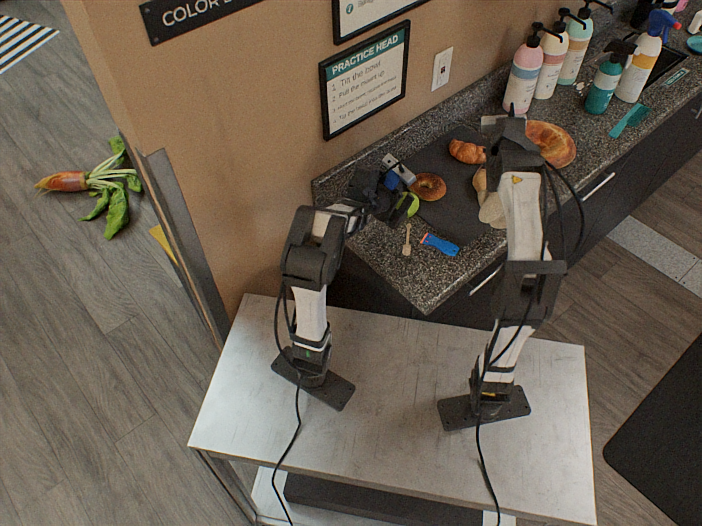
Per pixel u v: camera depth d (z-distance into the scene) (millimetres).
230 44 1005
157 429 2039
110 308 2367
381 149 1513
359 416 1197
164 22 890
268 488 1764
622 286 2414
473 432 1173
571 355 1282
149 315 2344
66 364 2206
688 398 2088
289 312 1361
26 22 3811
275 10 1027
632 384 2131
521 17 1634
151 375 2173
